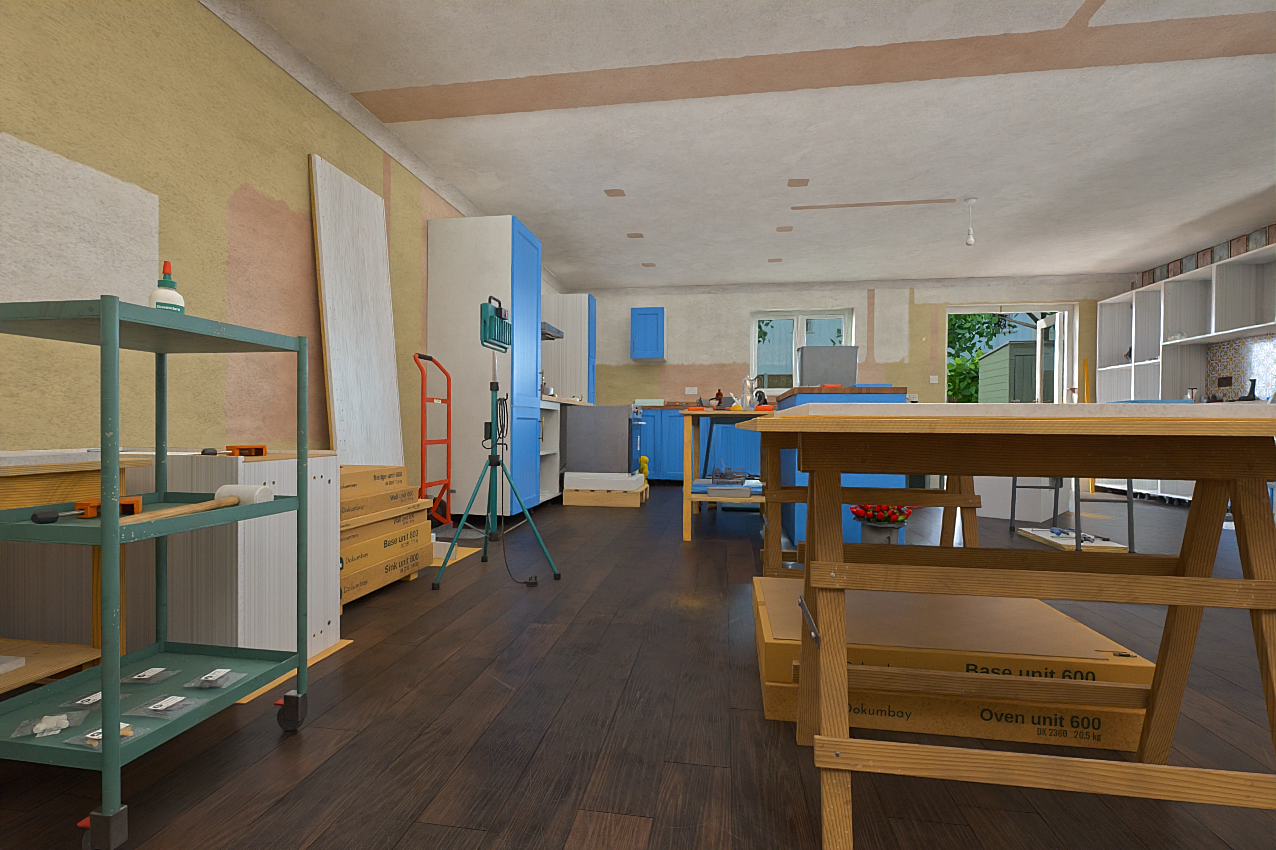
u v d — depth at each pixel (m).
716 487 3.718
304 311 2.917
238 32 2.492
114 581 0.919
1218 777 0.876
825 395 3.462
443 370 3.942
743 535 3.810
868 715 1.375
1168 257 5.927
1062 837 1.012
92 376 1.939
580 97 3.131
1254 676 1.679
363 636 1.946
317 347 3.013
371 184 3.455
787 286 7.175
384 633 1.976
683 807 1.086
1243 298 4.959
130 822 1.030
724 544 3.515
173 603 1.520
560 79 2.969
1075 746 1.301
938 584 0.995
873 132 3.475
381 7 2.461
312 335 2.975
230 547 1.491
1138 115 3.252
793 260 6.169
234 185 2.492
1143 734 1.184
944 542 2.301
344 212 3.126
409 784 1.149
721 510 4.935
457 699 1.506
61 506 1.190
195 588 1.509
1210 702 1.517
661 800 1.106
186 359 2.279
